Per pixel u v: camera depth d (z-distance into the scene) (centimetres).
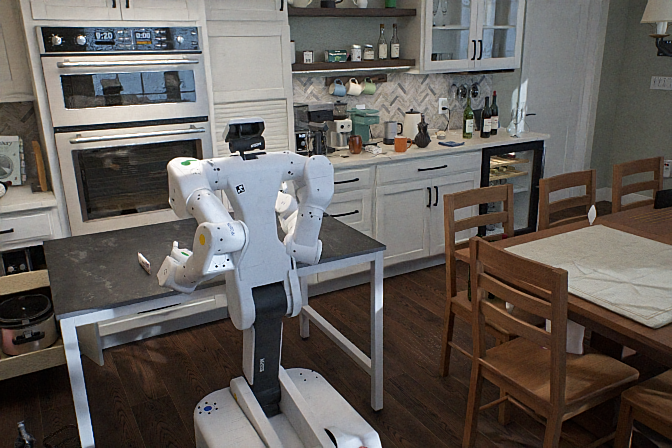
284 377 217.3
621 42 558.8
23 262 294.8
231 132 183.7
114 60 283.7
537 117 543.9
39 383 297.7
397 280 414.2
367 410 269.9
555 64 539.4
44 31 267.1
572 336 225.9
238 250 163.8
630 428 204.2
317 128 272.3
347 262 237.4
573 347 227.0
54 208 291.6
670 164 536.0
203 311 343.8
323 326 303.5
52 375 304.6
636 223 284.3
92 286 208.6
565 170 582.0
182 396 283.6
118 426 262.8
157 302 203.0
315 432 194.7
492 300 274.7
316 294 392.6
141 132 292.2
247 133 190.0
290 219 224.3
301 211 195.7
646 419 196.9
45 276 298.4
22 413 274.1
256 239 189.5
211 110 318.0
